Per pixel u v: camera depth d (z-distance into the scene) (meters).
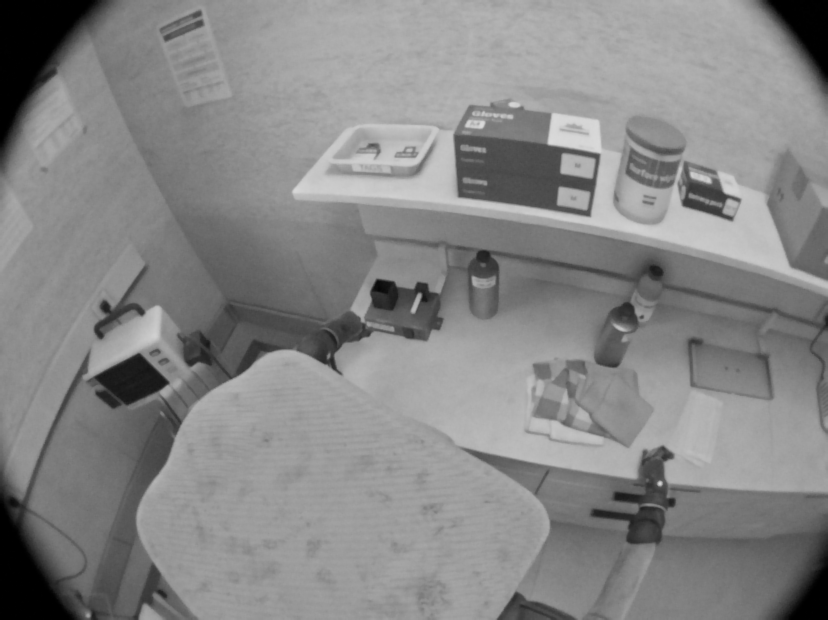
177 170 1.222
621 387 0.914
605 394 0.903
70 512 0.997
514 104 0.709
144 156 1.197
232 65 0.838
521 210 0.684
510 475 1.083
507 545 0.331
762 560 1.212
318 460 0.389
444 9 0.639
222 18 0.717
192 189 1.288
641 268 0.955
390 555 0.327
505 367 1.012
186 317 1.648
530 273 1.150
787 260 0.564
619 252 0.942
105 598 1.062
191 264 1.623
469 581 0.306
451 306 1.139
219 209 1.342
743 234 0.612
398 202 0.744
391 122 0.901
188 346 0.928
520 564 0.327
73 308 1.041
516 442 0.897
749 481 0.732
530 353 1.027
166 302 1.513
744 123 0.591
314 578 0.316
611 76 0.650
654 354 0.980
